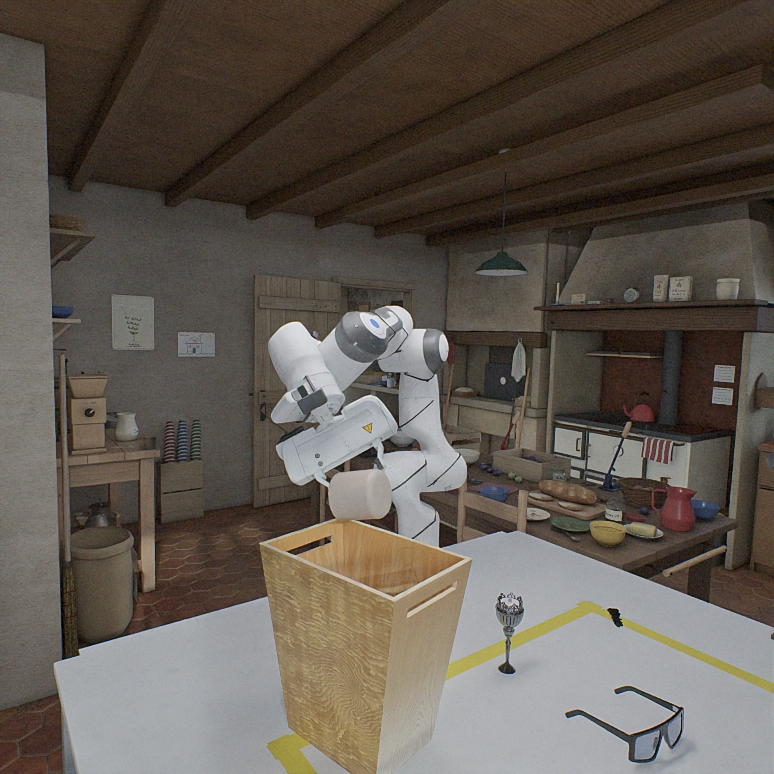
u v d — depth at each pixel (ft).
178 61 7.210
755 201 12.856
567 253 16.790
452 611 2.961
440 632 2.911
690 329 12.748
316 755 2.990
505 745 3.100
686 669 3.867
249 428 16.015
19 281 6.943
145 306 14.100
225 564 11.955
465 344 20.303
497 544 6.123
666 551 6.877
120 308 13.771
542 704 3.456
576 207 14.139
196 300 14.830
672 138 9.472
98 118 8.972
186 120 9.227
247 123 9.290
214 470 15.529
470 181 10.302
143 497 10.398
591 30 6.242
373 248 17.902
